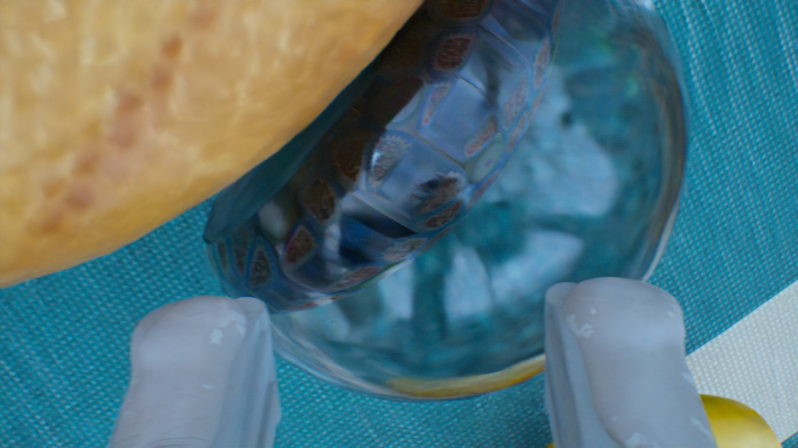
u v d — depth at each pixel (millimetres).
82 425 225
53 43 124
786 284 262
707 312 258
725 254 254
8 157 128
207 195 147
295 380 235
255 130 143
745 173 248
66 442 225
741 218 252
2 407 219
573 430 125
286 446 240
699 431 121
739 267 256
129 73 130
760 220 253
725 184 247
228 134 141
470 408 249
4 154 127
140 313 220
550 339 138
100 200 136
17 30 122
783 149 249
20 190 130
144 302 220
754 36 237
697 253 252
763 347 267
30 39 123
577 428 123
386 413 244
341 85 150
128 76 130
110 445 126
